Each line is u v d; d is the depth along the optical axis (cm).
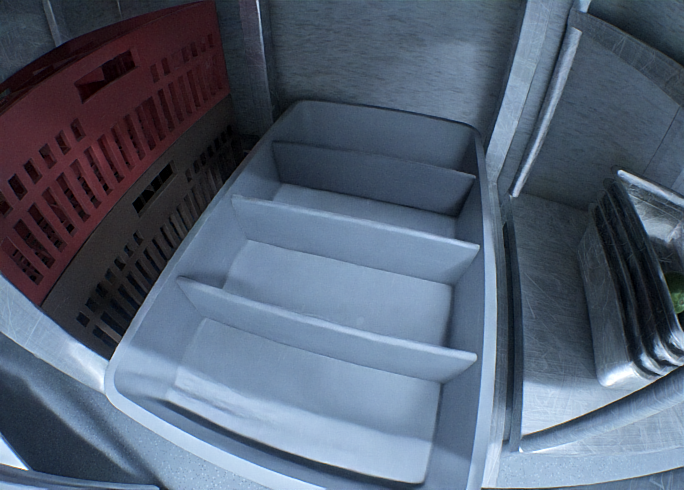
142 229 39.1
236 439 26.3
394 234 33.5
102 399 47.8
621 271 31.8
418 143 51.3
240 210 38.0
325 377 30.7
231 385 29.9
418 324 34.4
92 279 31.3
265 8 40.5
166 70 35.6
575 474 37.3
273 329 30.3
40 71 37.2
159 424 19.6
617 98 36.5
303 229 37.3
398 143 52.5
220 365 31.3
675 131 33.6
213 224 34.5
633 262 29.3
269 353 32.4
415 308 35.7
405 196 45.0
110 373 21.8
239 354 32.2
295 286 37.8
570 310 40.6
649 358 22.2
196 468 42.0
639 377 23.5
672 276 27.8
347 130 53.5
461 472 18.4
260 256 40.7
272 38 45.8
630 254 30.2
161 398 27.6
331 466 25.0
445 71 46.4
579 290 42.8
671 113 32.1
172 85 37.5
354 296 36.8
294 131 51.4
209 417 27.6
